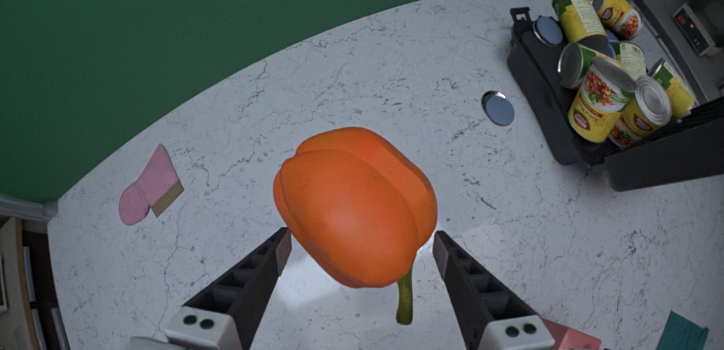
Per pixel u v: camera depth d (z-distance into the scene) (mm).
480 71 488
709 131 124
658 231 379
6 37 169
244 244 454
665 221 380
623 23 343
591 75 283
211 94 527
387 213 123
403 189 132
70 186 517
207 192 480
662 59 308
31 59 226
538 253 407
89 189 515
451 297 113
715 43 364
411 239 126
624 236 390
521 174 439
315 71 514
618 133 314
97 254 476
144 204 476
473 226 429
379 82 497
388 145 141
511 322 73
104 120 432
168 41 377
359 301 420
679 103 290
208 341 66
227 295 91
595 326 362
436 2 534
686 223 368
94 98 374
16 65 212
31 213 441
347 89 499
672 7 478
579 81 330
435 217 141
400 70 500
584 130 327
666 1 485
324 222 121
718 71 409
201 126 512
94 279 463
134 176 506
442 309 405
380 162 133
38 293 647
